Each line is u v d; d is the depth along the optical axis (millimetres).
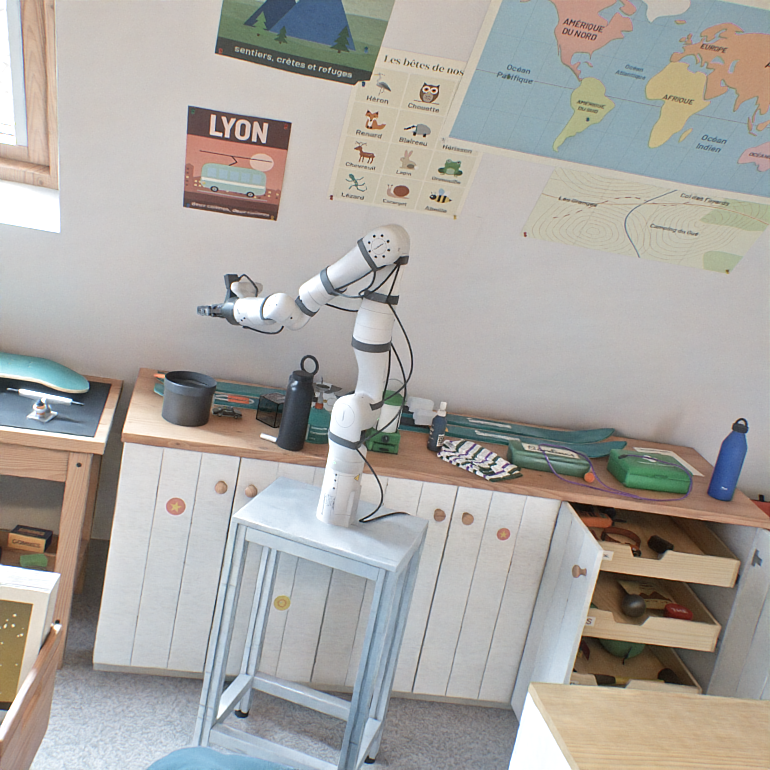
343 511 2736
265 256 3113
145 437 2978
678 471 3340
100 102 2677
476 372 3553
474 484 3143
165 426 3065
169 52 2552
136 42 2533
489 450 3402
